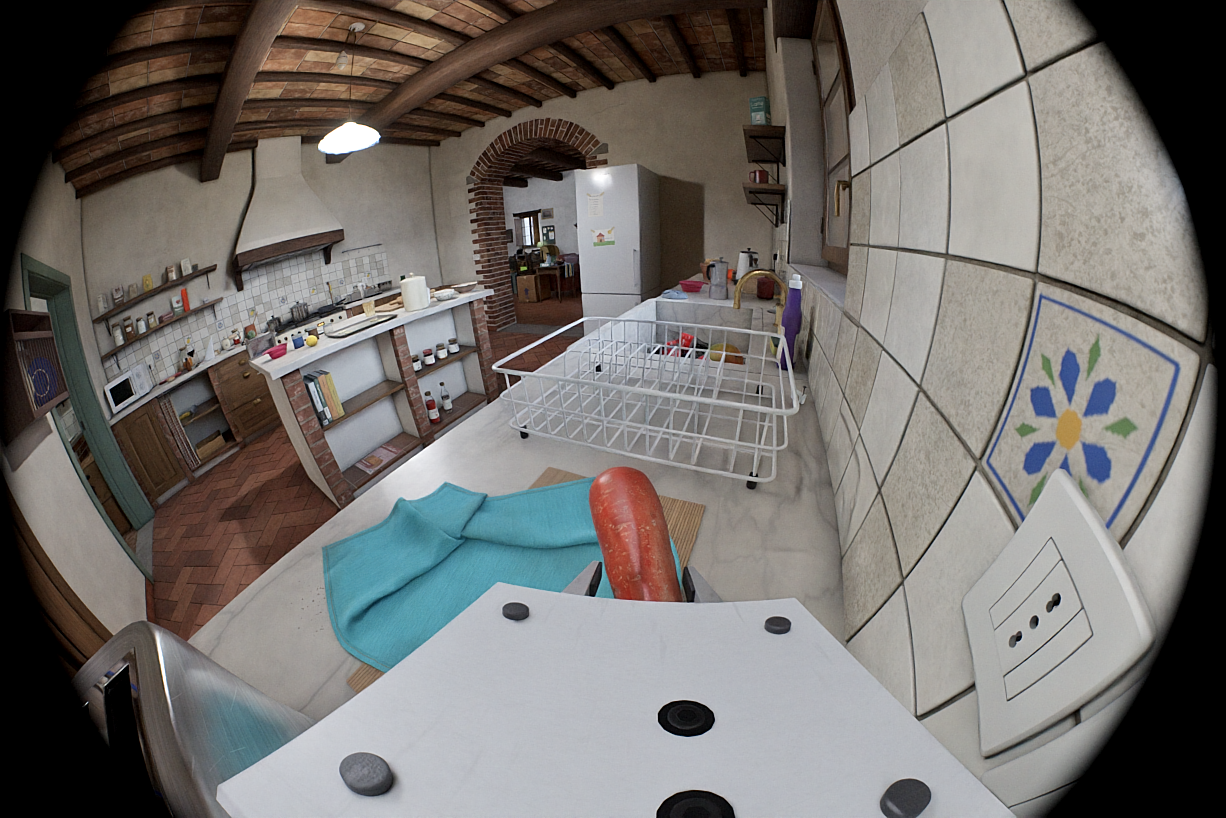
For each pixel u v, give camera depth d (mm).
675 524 358
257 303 2293
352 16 778
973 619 69
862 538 243
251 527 1243
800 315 678
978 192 94
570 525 363
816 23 634
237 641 153
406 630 231
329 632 210
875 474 250
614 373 761
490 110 2900
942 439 149
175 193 1011
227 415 1831
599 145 3042
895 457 221
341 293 3278
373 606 249
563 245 12210
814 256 1335
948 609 94
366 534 337
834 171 954
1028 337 73
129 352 937
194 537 1004
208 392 1873
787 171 1308
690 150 2734
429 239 4356
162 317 1207
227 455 1855
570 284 7013
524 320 5224
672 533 347
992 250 94
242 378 1951
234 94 641
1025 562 51
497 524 355
